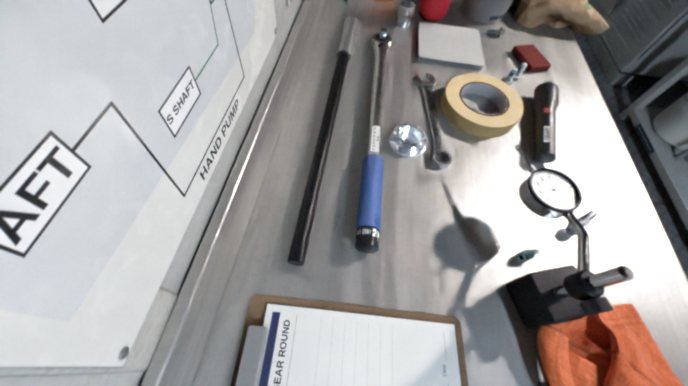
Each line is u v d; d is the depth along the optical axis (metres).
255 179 0.389
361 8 0.684
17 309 0.127
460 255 0.380
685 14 1.541
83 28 0.136
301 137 0.472
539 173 0.362
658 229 0.412
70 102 0.135
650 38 1.680
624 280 0.237
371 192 0.388
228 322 0.327
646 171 1.585
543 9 0.634
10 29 0.108
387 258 0.374
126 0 0.156
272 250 0.373
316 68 0.564
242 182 0.343
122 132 0.168
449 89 0.510
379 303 0.345
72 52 0.132
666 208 1.466
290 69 0.475
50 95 0.126
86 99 0.143
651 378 0.305
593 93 0.560
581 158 0.474
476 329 0.335
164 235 0.225
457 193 0.429
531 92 0.554
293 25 0.498
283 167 0.440
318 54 0.587
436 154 0.451
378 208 0.380
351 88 0.538
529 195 0.349
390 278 0.360
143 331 0.224
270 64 0.425
